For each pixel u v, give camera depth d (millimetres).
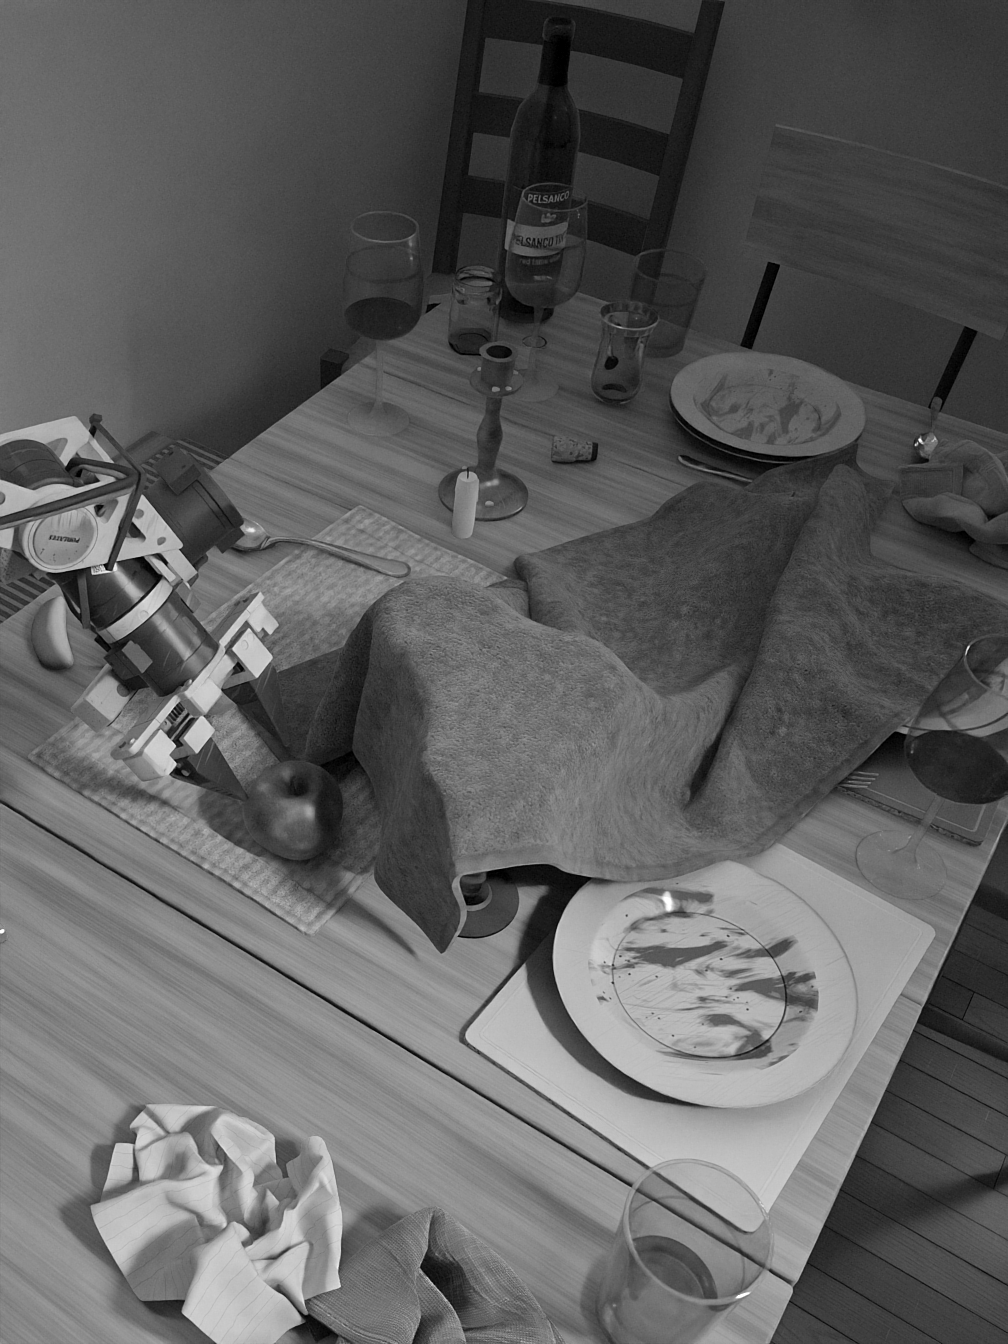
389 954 850
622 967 831
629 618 1079
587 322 1428
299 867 892
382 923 867
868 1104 784
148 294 1674
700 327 2116
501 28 1867
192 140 1610
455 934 800
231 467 1221
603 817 820
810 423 1272
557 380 1342
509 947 856
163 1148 732
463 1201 737
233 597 1085
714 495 1156
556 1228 727
